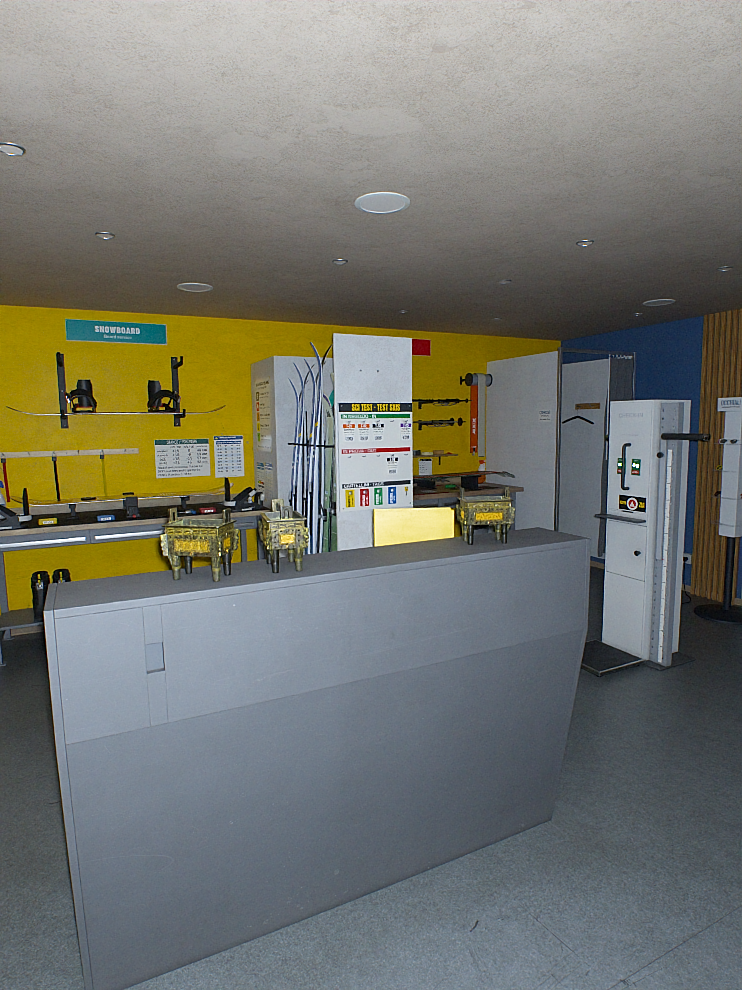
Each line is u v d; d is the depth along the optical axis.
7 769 2.559
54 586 1.437
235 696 1.448
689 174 2.033
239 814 1.545
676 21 1.237
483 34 1.284
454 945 1.663
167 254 2.924
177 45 1.304
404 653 1.658
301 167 1.957
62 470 4.287
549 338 6.085
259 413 4.655
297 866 1.688
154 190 2.123
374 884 1.856
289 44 1.311
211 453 4.757
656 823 2.160
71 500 4.079
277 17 1.220
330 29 1.262
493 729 1.904
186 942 1.584
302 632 1.512
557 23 1.247
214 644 1.412
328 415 3.752
